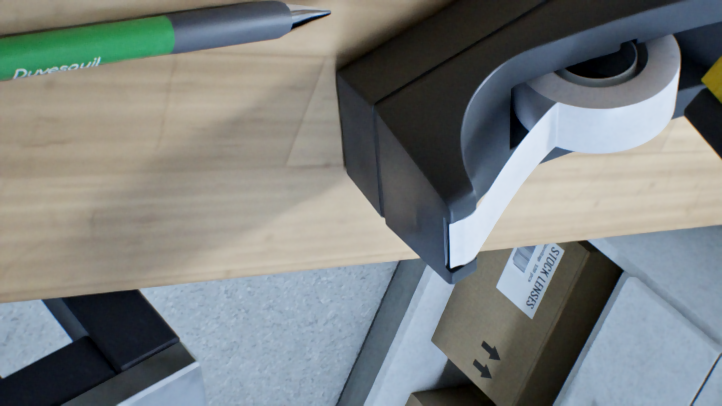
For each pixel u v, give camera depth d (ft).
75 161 1.229
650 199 1.957
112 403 1.737
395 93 1.331
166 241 1.367
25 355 5.596
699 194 2.047
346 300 6.818
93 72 1.183
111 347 1.805
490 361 6.603
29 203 1.223
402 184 1.334
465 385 7.385
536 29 1.373
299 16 1.262
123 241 1.328
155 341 1.812
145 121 1.255
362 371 7.161
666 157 1.916
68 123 1.199
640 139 1.412
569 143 1.412
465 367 6.732
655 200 1.969
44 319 5.546
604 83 1.404
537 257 6.325
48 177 1.220
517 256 6.417
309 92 1.373
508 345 6.506
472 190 1.263
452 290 6.764
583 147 1.410
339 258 1.566
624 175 1.870
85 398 1.743
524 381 6.449
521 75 1.376
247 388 6.720
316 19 1.284
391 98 1.327
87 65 1.135
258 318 6.449
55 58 1.105
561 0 1.395
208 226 1.394
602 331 5.761
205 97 1.286
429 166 1.276
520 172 1.372
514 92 1.446
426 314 6.741
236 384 6.643
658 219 2.009
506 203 1.365
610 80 1.402
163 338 1.816
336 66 1.376
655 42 1.436
